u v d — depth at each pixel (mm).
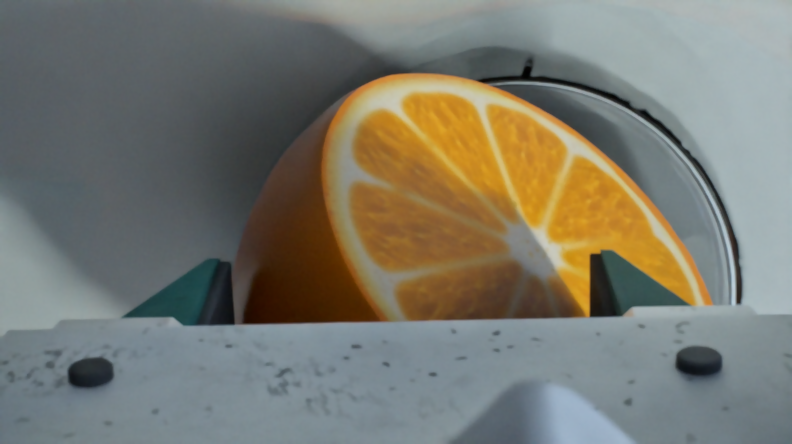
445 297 268
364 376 200
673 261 316
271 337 213
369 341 210
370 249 266
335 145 279
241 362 206
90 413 193
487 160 303
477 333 211
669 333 209
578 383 196
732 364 199
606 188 320
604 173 323
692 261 320
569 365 201
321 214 267
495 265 282
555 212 304
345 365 203
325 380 199
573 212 307
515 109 320
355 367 203
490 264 281
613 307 254
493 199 295
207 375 202
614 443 75
